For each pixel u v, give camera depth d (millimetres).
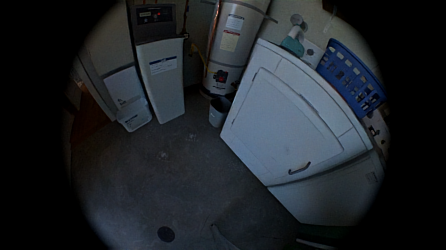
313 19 381
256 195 807
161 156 809
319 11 291
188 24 685
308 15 386
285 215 712
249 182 869
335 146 259
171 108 927
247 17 537
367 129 232
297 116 359
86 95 803
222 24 619
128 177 601
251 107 531
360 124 169
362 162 175
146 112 846
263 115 496
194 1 488
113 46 325
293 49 319
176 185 713
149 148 811
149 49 400
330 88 227
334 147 264
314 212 460
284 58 308
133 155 721
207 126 1106
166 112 914
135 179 619
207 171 848
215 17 551
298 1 343
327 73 305
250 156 804
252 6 446
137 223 418
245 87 534
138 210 486
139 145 791
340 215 269
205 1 527
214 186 788
